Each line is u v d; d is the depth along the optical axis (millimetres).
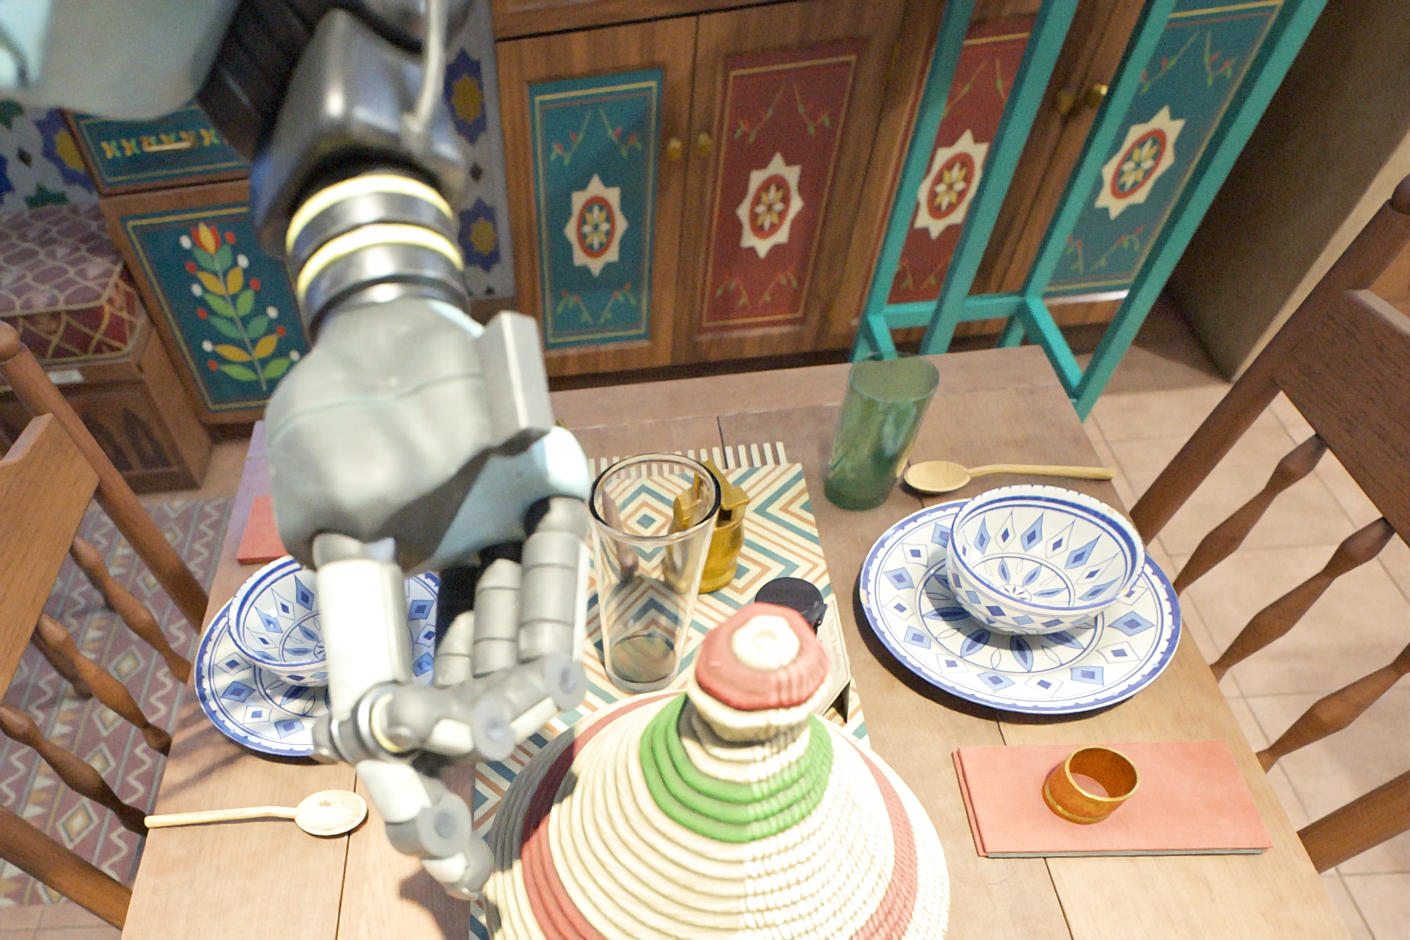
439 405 226
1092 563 557
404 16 212
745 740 284
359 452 223
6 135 1808
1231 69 1419
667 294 1741
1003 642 570
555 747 431
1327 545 1547
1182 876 484
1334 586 1500
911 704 563
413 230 230
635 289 1738
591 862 346
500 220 1960
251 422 2021
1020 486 558
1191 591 1528
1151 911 476
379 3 207
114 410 1792
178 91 223
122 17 191
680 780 305
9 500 579
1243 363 1751
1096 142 1432
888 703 566
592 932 350
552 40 1379
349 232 227
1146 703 544
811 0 1337
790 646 255
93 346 1668
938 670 550
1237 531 625
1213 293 1821
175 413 1864
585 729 425
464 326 228
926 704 562
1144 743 521
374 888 536
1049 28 1046
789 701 257
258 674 627
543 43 1382
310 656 614
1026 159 1530
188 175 1534
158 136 1481
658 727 319
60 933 1419
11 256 1705
